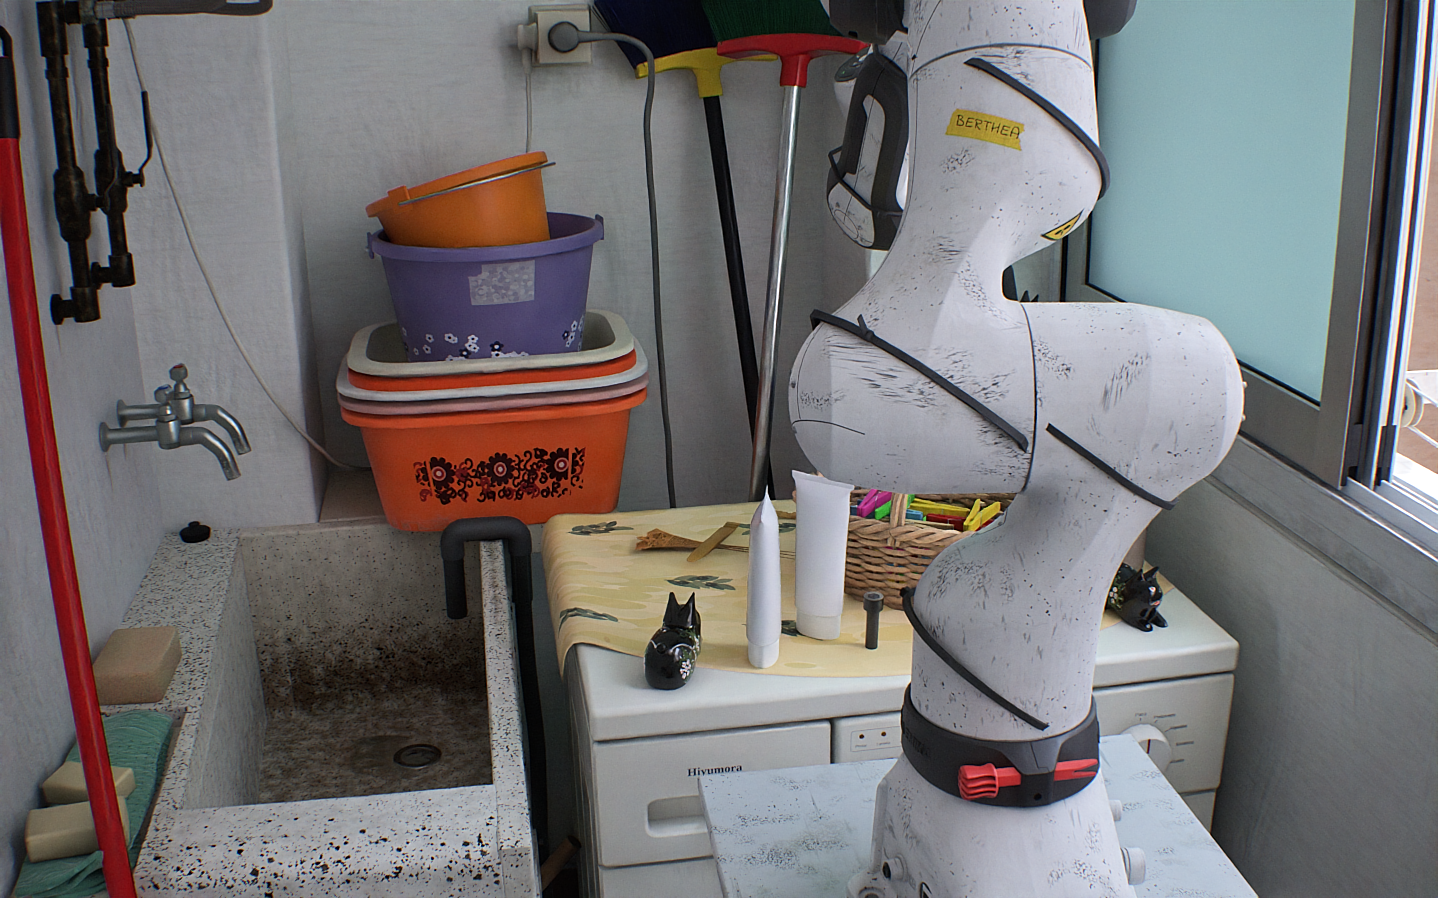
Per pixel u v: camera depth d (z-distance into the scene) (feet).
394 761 5.860
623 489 6.926
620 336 5.972
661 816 4.232
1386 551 3.858
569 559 4.981
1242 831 4.701
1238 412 2.579
